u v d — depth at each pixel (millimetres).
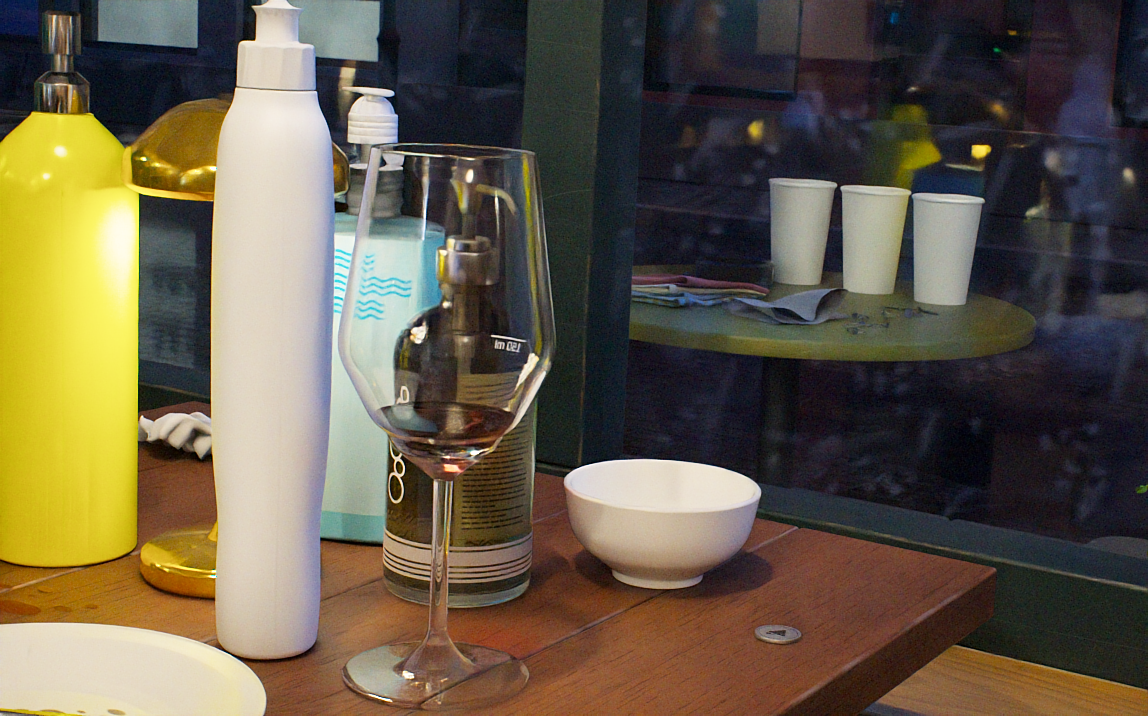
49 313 864
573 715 737
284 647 776
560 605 877
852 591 927
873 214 2201
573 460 1371
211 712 683
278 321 741
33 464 877
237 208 736
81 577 877
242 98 744
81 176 859
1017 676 1170
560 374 1368
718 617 873
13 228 859
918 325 1996
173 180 811
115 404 892
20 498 882
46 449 876
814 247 2267
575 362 1359
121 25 16332
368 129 1076
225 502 766
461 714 731
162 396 1589
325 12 15825
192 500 1025
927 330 1964
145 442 1155
